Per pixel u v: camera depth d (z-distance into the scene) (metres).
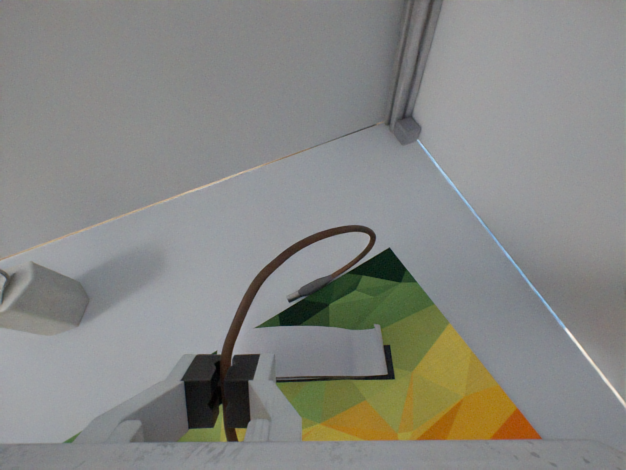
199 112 0.240
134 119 0.225
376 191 0.290
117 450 0.063
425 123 0.292
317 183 0.300
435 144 0.290
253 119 0.265
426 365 0.217
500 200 0.237
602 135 0.155
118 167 0.254
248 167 0.311
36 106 0.194
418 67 0.260
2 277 0.214
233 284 0.258
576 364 0.212
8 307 0.198
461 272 0.248
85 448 0.064
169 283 0.263
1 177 0.224
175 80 0.213
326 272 0.257
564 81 0.162
